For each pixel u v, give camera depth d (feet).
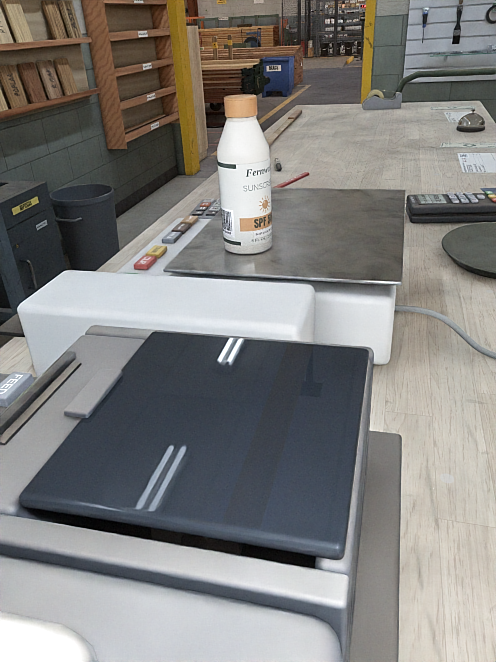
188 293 1.826
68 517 0.805
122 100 13.273
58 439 0.793
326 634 0.530
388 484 1.044
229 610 0.551
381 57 14.472
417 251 2.994
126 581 0.591
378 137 5.748
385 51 14.385
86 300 1.817
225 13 67.743
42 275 8.982
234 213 2.011
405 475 1.556
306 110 7.626
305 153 5.266
